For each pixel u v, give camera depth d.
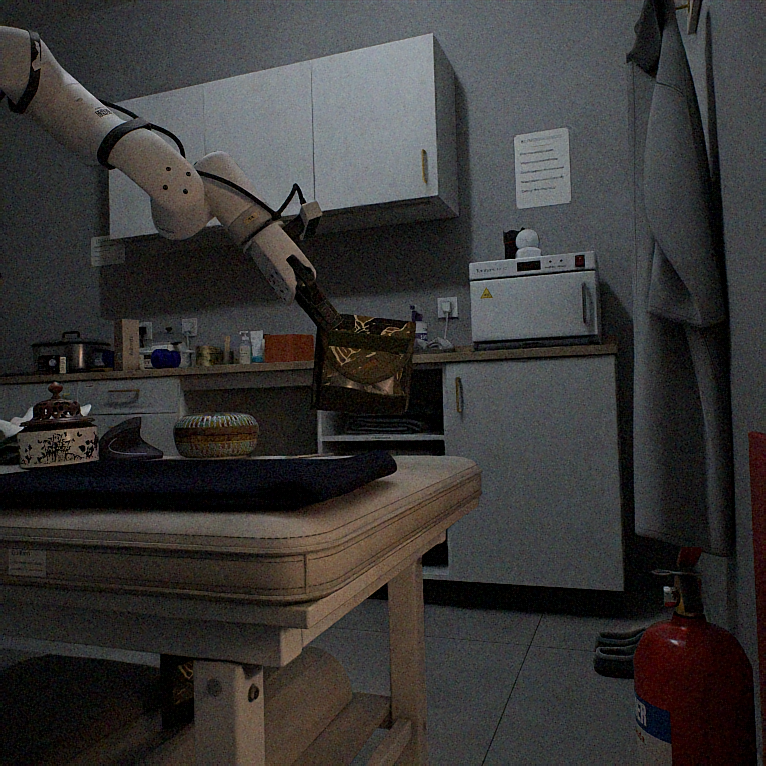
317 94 2.720
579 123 2.686
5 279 3.697
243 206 1.010
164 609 0.617
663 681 0.883
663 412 1.441
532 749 1.417
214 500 0.635
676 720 0.871
